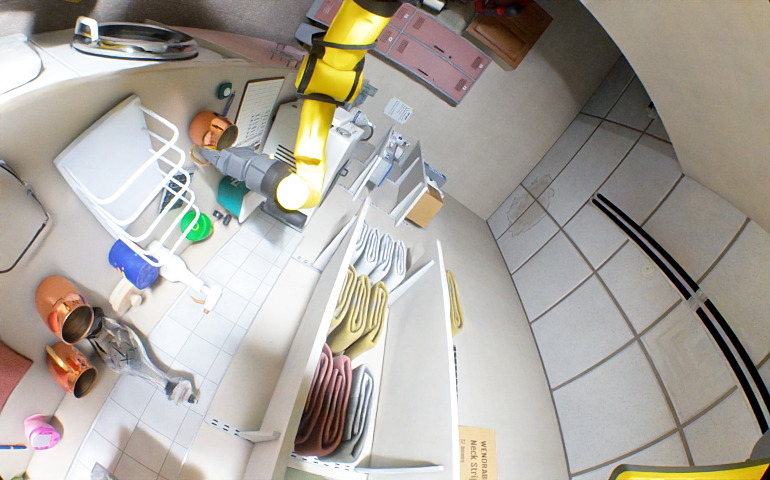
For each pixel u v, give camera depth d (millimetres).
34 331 138
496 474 406
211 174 666
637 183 1278
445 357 589
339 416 413
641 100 1350
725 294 457
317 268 1027
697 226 735
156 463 267
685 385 488
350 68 433
